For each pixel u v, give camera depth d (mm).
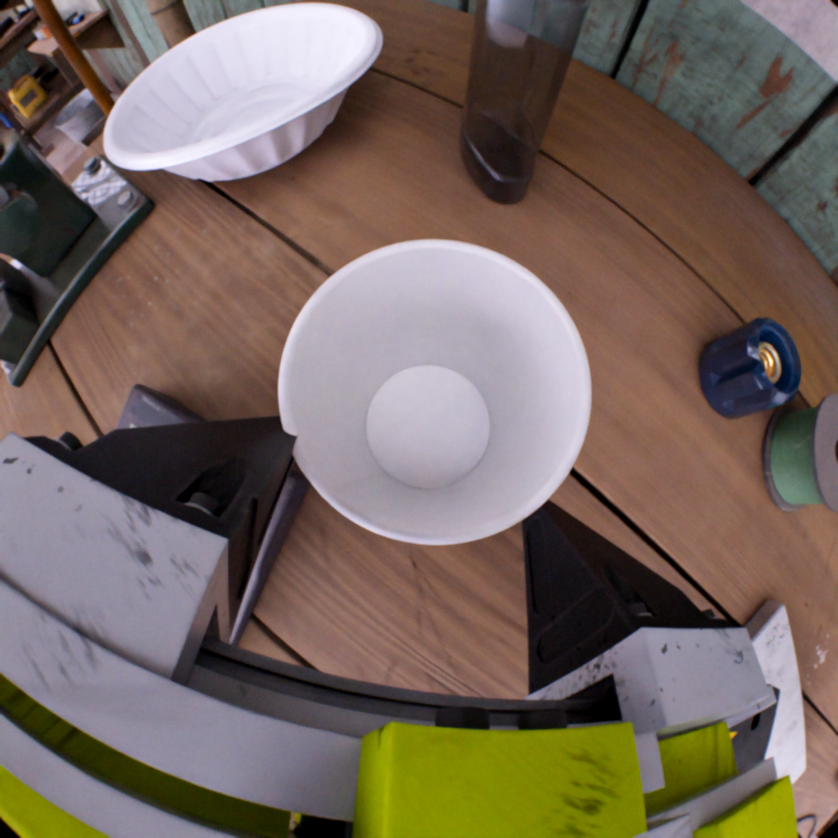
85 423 186
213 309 198
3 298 155
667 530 179
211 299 199
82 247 192
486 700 54
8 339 160
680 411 190
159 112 179
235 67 197
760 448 187
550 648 80
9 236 109
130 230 205
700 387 193
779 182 206
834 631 161
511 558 177
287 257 203
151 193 214
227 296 199
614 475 184
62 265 190
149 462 56
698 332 198
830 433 142
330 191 211
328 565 176
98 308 199
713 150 238
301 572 175
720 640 59
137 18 501
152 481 51
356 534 179
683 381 193
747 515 180
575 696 65
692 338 198
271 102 222
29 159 117
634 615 64
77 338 195
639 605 67
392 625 171
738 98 175
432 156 216
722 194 221
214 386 190
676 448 187
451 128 222
